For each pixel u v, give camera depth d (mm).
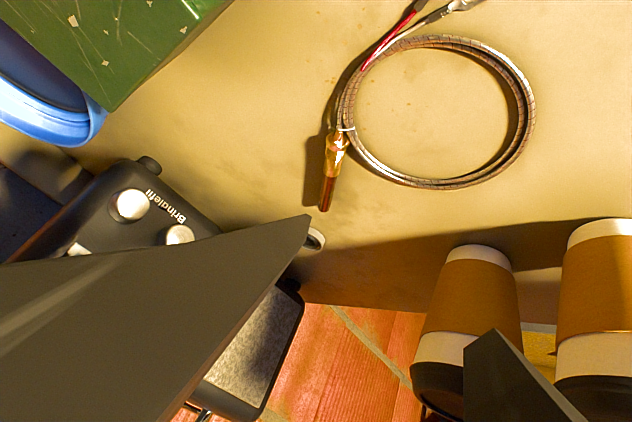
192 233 304
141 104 267
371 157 219
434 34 154
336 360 780
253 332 345
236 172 291
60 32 146
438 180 217
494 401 68
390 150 215
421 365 204
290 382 660
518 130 173
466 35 151
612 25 131
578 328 163
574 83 150
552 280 254
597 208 194
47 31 149
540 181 194
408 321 1085
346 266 348
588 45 138
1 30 249
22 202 360
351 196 262
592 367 148
